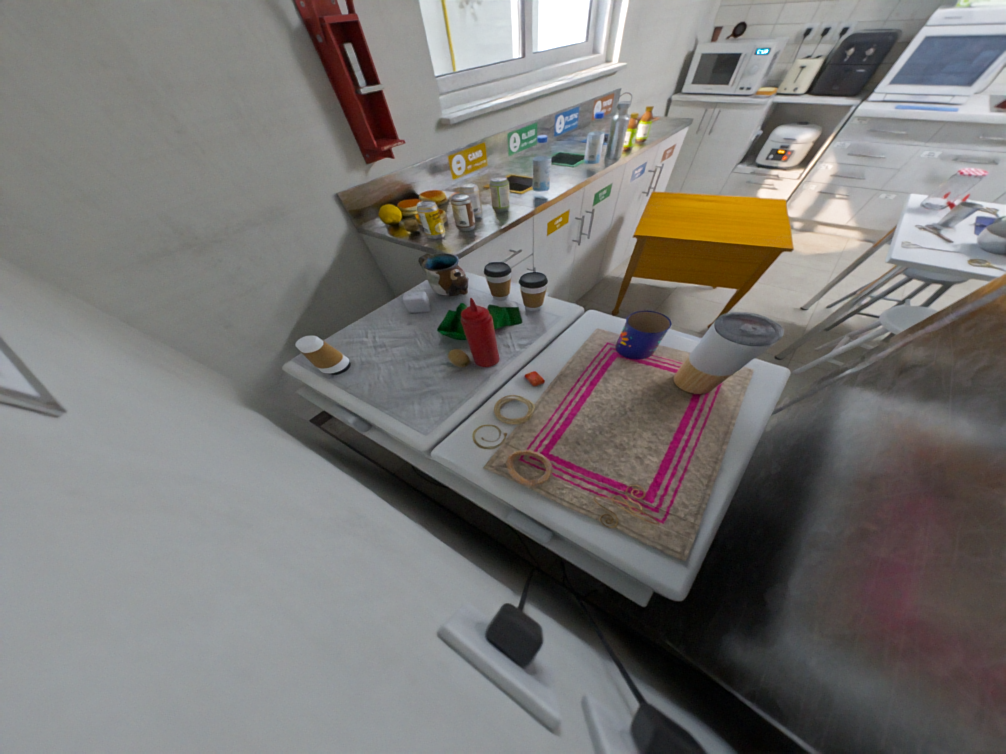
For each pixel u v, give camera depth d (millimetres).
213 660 95
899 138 1923
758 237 1399
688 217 1550
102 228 729
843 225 2428
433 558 379
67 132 627
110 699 72
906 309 1331
